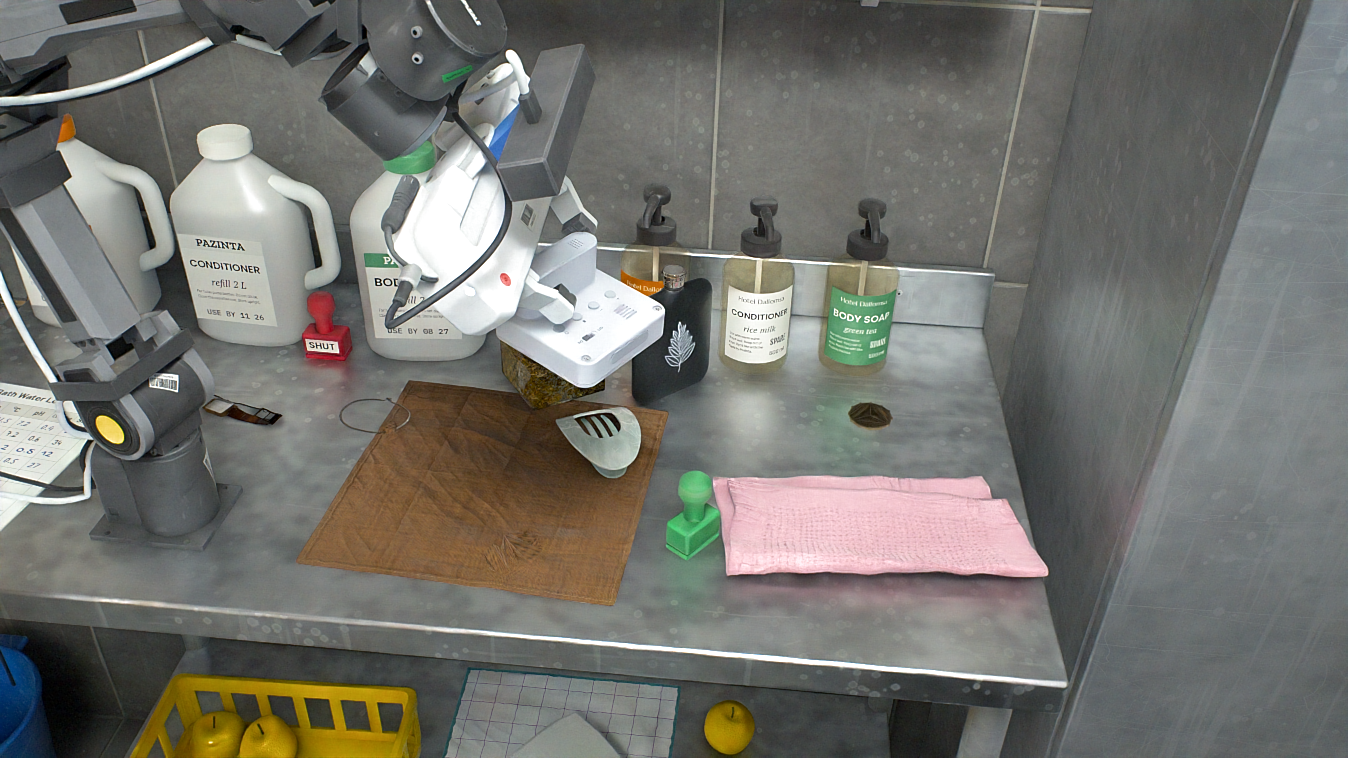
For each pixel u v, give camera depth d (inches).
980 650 35.13
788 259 45.71
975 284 49.19
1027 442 47.74
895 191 47.80
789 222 49.04
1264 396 31.45
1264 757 39.60
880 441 43.58
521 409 44.57
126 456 35.67
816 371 47.34
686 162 47.92
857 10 43.77
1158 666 37.61
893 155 46.91
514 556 37.38
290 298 46.64
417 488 40.55
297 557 37.58
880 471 42.10
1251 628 36.29
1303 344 30.44
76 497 39.10
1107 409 37.59
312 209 45.14
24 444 41.94
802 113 46.26
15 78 30.06
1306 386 31.15
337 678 63.63
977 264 49.35
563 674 64.29
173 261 52.27
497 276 26.54
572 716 61.34
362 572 37.15
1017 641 35.47
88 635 68.54
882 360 48.14
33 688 66.14
